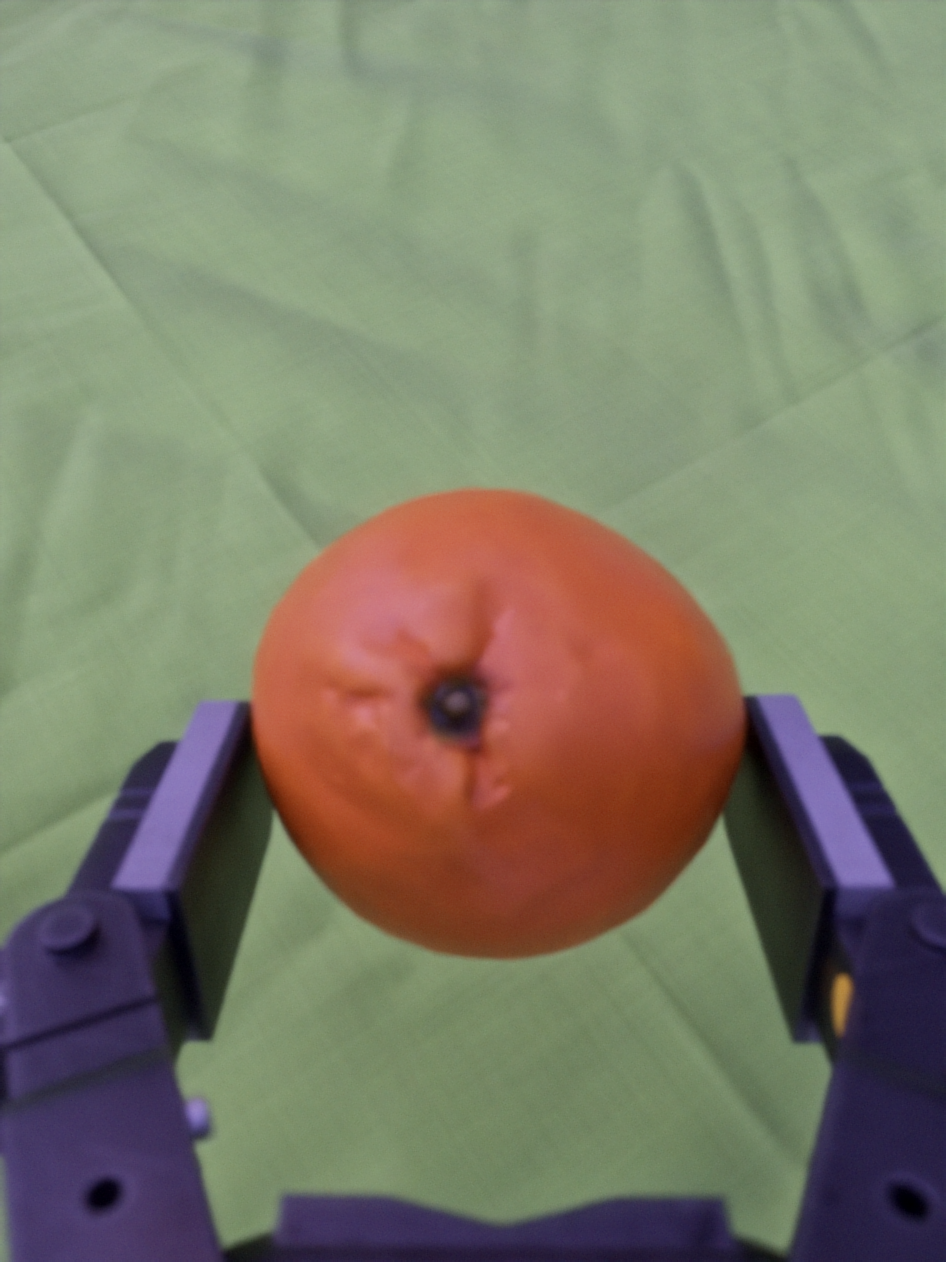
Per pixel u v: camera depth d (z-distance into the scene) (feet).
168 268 0.925
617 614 0.338
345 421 0.813
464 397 0.826
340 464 0.787
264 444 0.800
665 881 0.364
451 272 0.915
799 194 0.975
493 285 0.904
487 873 0.331
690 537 0.743
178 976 0.328
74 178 1.007
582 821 0.328
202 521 0.757
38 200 0.988
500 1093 0.537
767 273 0.909
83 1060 0.253
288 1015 0.560
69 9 1.206
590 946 0.579
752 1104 0.532
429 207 0.970
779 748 0.370
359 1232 0.219
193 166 1.015
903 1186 0.202
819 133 1.034
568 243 0.936
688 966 0.572
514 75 1.103
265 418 0.816
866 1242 0.190
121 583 0.727
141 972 0.279
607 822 0.332
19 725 0.664
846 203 0.966
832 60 1.115
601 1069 0.543
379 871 0.346
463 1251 0.212
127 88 1.101
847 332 0.864
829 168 0.999
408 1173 0.516
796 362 0.844
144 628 0.705
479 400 0.824
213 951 0.351
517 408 0.818
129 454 0.796
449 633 0.323
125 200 0.985
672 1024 0.555
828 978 0.317
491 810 0.321
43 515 0.763
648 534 0.745
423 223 0.956
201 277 0.917
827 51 1.126
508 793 0.320
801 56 1.120
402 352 0.857
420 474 0.780
